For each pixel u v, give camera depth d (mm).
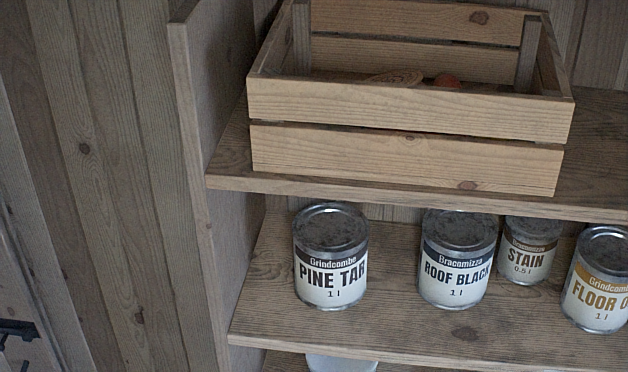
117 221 1361
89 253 1435
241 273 1114
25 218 1393
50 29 1106
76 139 1243
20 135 1266
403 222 1253
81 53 1135
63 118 1217
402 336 1044
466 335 1044
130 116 1194
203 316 1496
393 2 951
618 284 970
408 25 970
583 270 997
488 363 1004
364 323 1065
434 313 1079
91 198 1329
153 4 1055
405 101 772
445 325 1060
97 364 1690
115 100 1177
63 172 1298
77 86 1170
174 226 1341
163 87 1148
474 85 1003
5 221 1408
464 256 1011
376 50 1001
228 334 1048
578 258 1007
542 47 901
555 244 1083
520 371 1005
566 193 829
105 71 1143
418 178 835
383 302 1098
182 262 1400
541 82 903
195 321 1511
